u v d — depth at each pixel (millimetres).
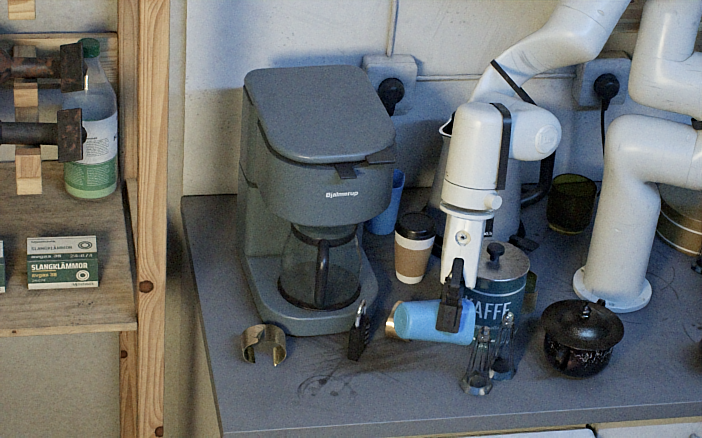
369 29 2493
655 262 2553
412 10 2488
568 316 2252
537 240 2578
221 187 2609
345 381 2231
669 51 2242
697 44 2630
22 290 2215
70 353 2763
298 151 2135
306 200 2173
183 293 2661
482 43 2548
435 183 2493
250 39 2462
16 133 2103
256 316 2342
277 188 2183
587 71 2568
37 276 2207
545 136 2066
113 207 2412
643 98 2277
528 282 2443
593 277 2431
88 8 2393
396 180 2545
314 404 2183
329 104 2252
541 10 2534
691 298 2475
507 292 2267
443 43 2534
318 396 2198
